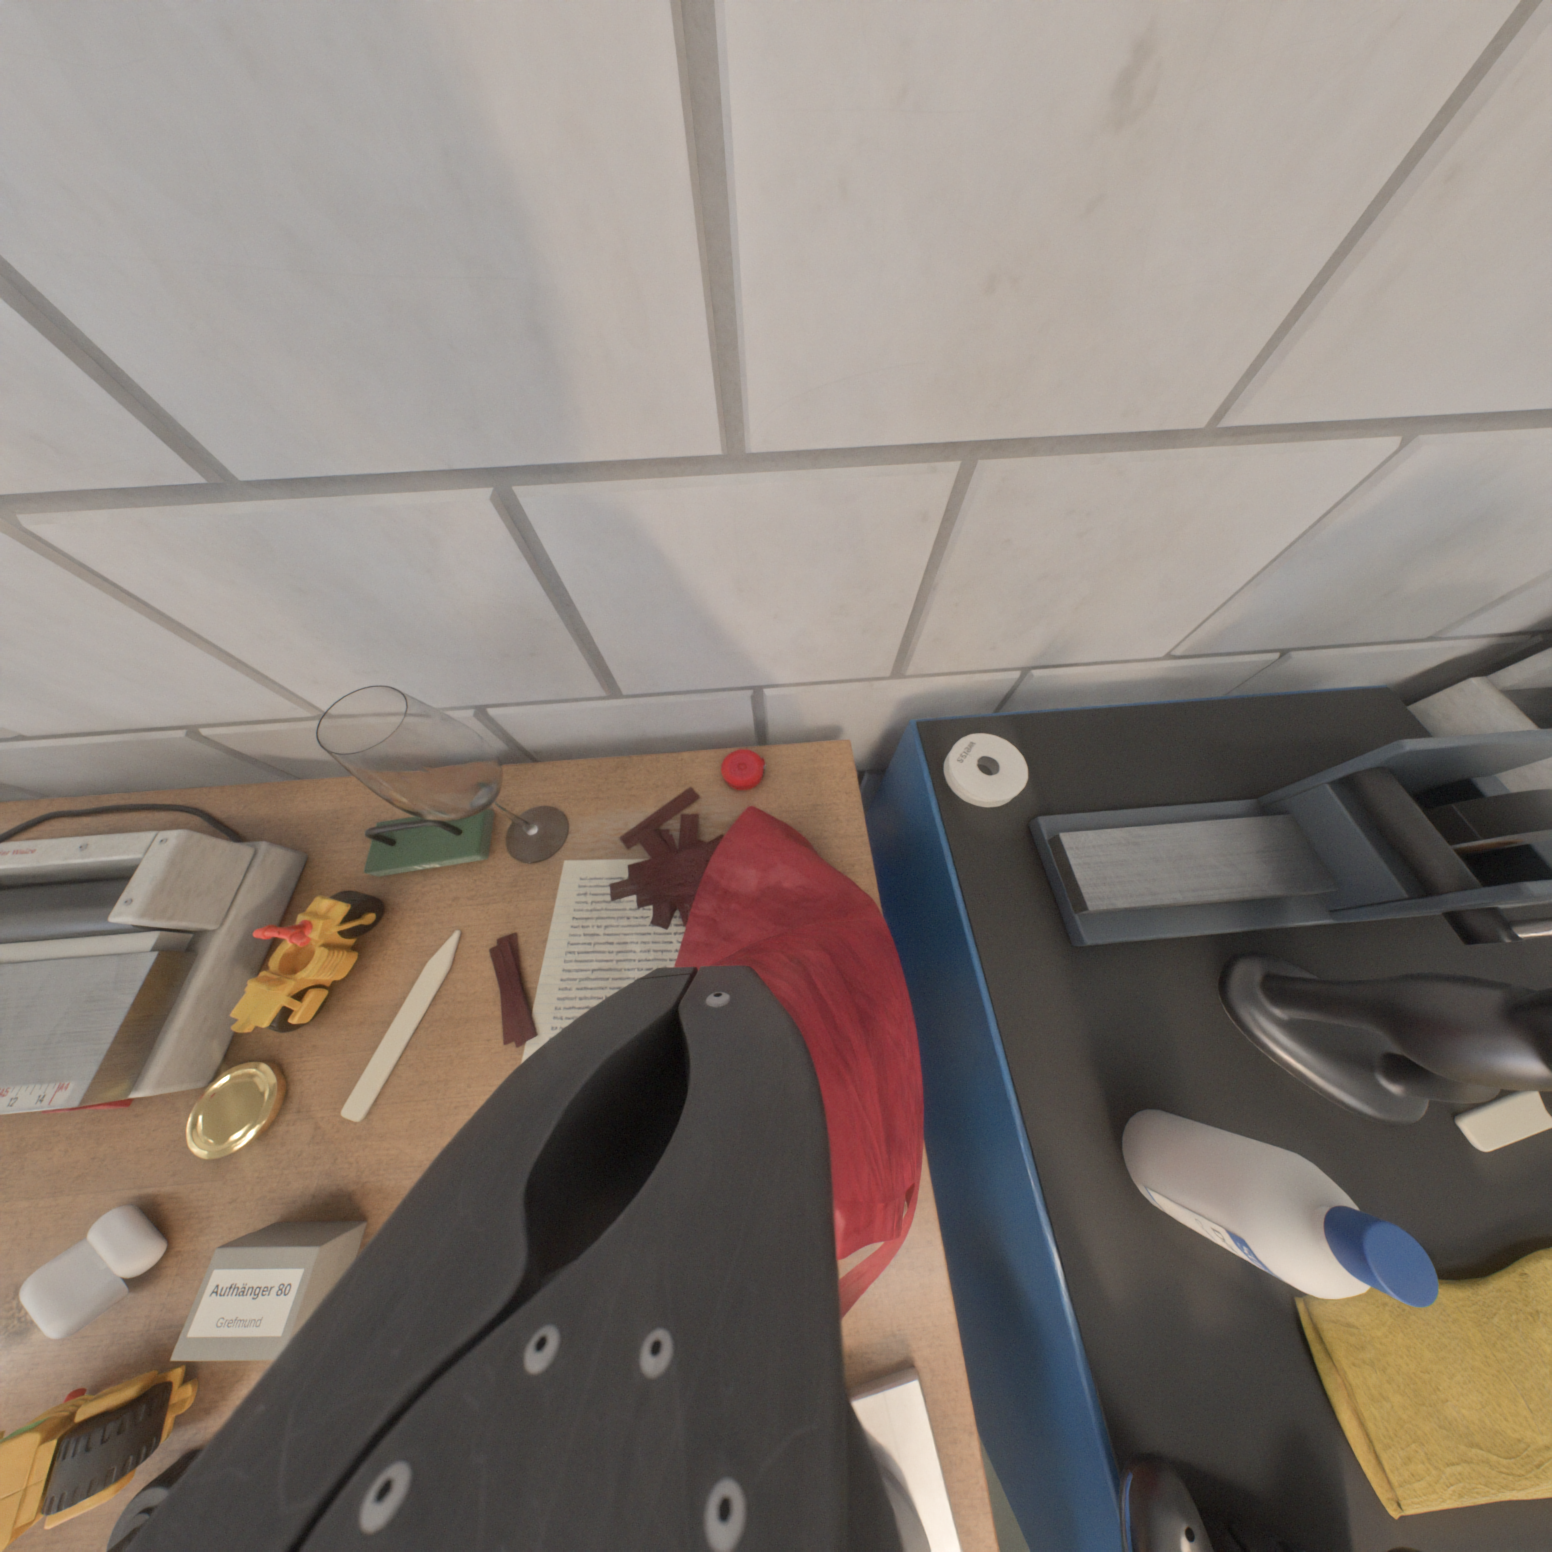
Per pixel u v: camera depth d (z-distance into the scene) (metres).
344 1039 0.401
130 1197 0.352
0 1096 0.319
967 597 0.393
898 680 0.503
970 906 0.398
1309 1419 0.261
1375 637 0.494
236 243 0.187
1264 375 0.262
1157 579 0.392
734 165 0.179
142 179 0.171
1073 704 0.569
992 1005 0.363
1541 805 0.312
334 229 0.186
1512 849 0.366
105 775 0.536
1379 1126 0.323
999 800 0.427
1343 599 0.435
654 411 0.252
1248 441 0.299
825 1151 0.066
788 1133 0.068
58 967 0.358
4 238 0.181
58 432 0.238
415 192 0.179
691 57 0.161
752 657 0.441
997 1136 0.359
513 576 0.338
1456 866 0.308
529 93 0.162
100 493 0.271
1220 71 0.169
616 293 0.209
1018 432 0.277
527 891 0.461
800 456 0.285
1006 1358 0.374
